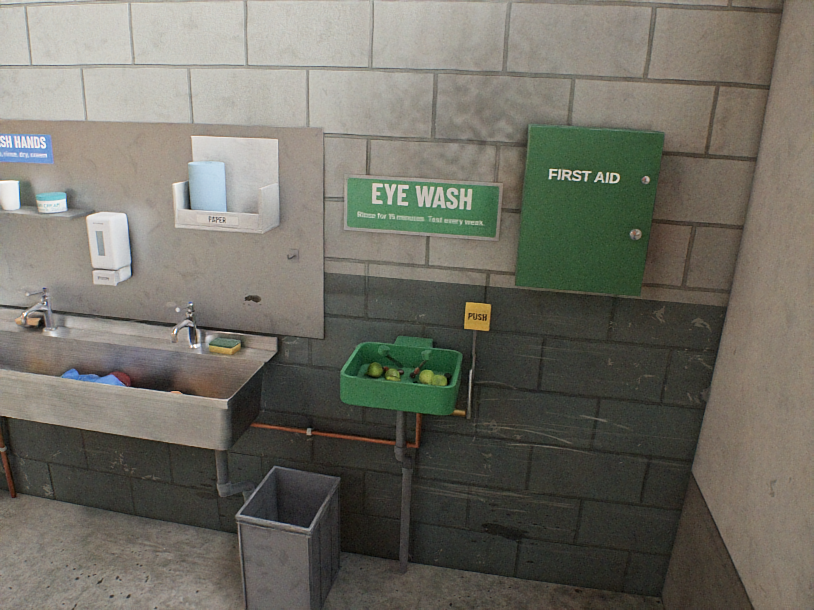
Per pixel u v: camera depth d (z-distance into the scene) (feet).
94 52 6.345
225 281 6.873
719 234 5.792
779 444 4.595
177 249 6.859
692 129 5.553
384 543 7.626
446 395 5.542
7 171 6.954
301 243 6.569
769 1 5.115
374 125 6.068
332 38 5.880
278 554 6.365
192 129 6.395
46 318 7.220
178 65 6.230
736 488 5.321
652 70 5.463
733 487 5.390
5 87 6.653
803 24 4.709
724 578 5.346
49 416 6.335
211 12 6.005
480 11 5.572
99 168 6.727
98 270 6.790
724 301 5.976
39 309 7.491
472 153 5.982
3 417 8.165
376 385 5.622
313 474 7.084
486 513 7.221
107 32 6.253
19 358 7.286
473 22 5.612
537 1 5.460
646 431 6.543
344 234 6.473
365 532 7.626
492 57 5.678
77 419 6.271
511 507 7.135
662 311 6.119
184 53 6.180
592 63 5.538
